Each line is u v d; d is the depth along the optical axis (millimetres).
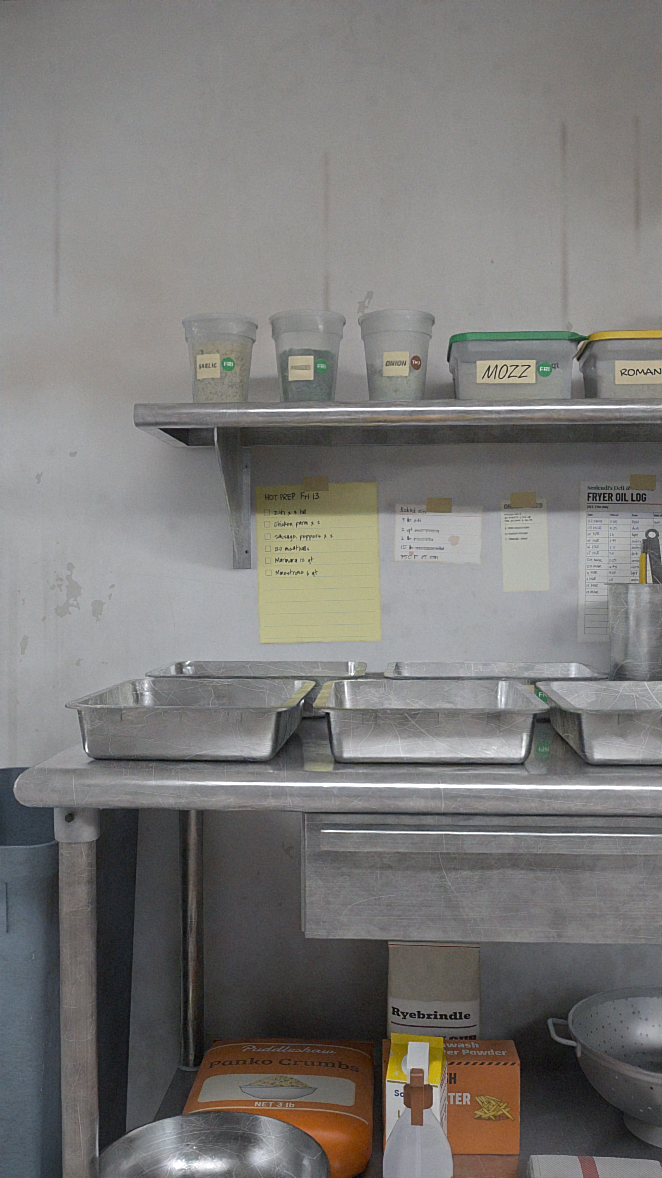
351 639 1922
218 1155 1489
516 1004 1907
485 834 1151
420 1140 1259
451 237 1906
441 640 1912
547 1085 1801
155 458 1946
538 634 1900
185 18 1937
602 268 1888
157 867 1951
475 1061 1585
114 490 1952
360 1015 1926
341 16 1917
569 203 1891
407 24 1909
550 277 1894
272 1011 1938
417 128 1909
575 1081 1815
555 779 1148
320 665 1817
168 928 1950
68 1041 1215
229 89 1932
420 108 1908
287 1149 1461
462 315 1906
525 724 1198
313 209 1923
